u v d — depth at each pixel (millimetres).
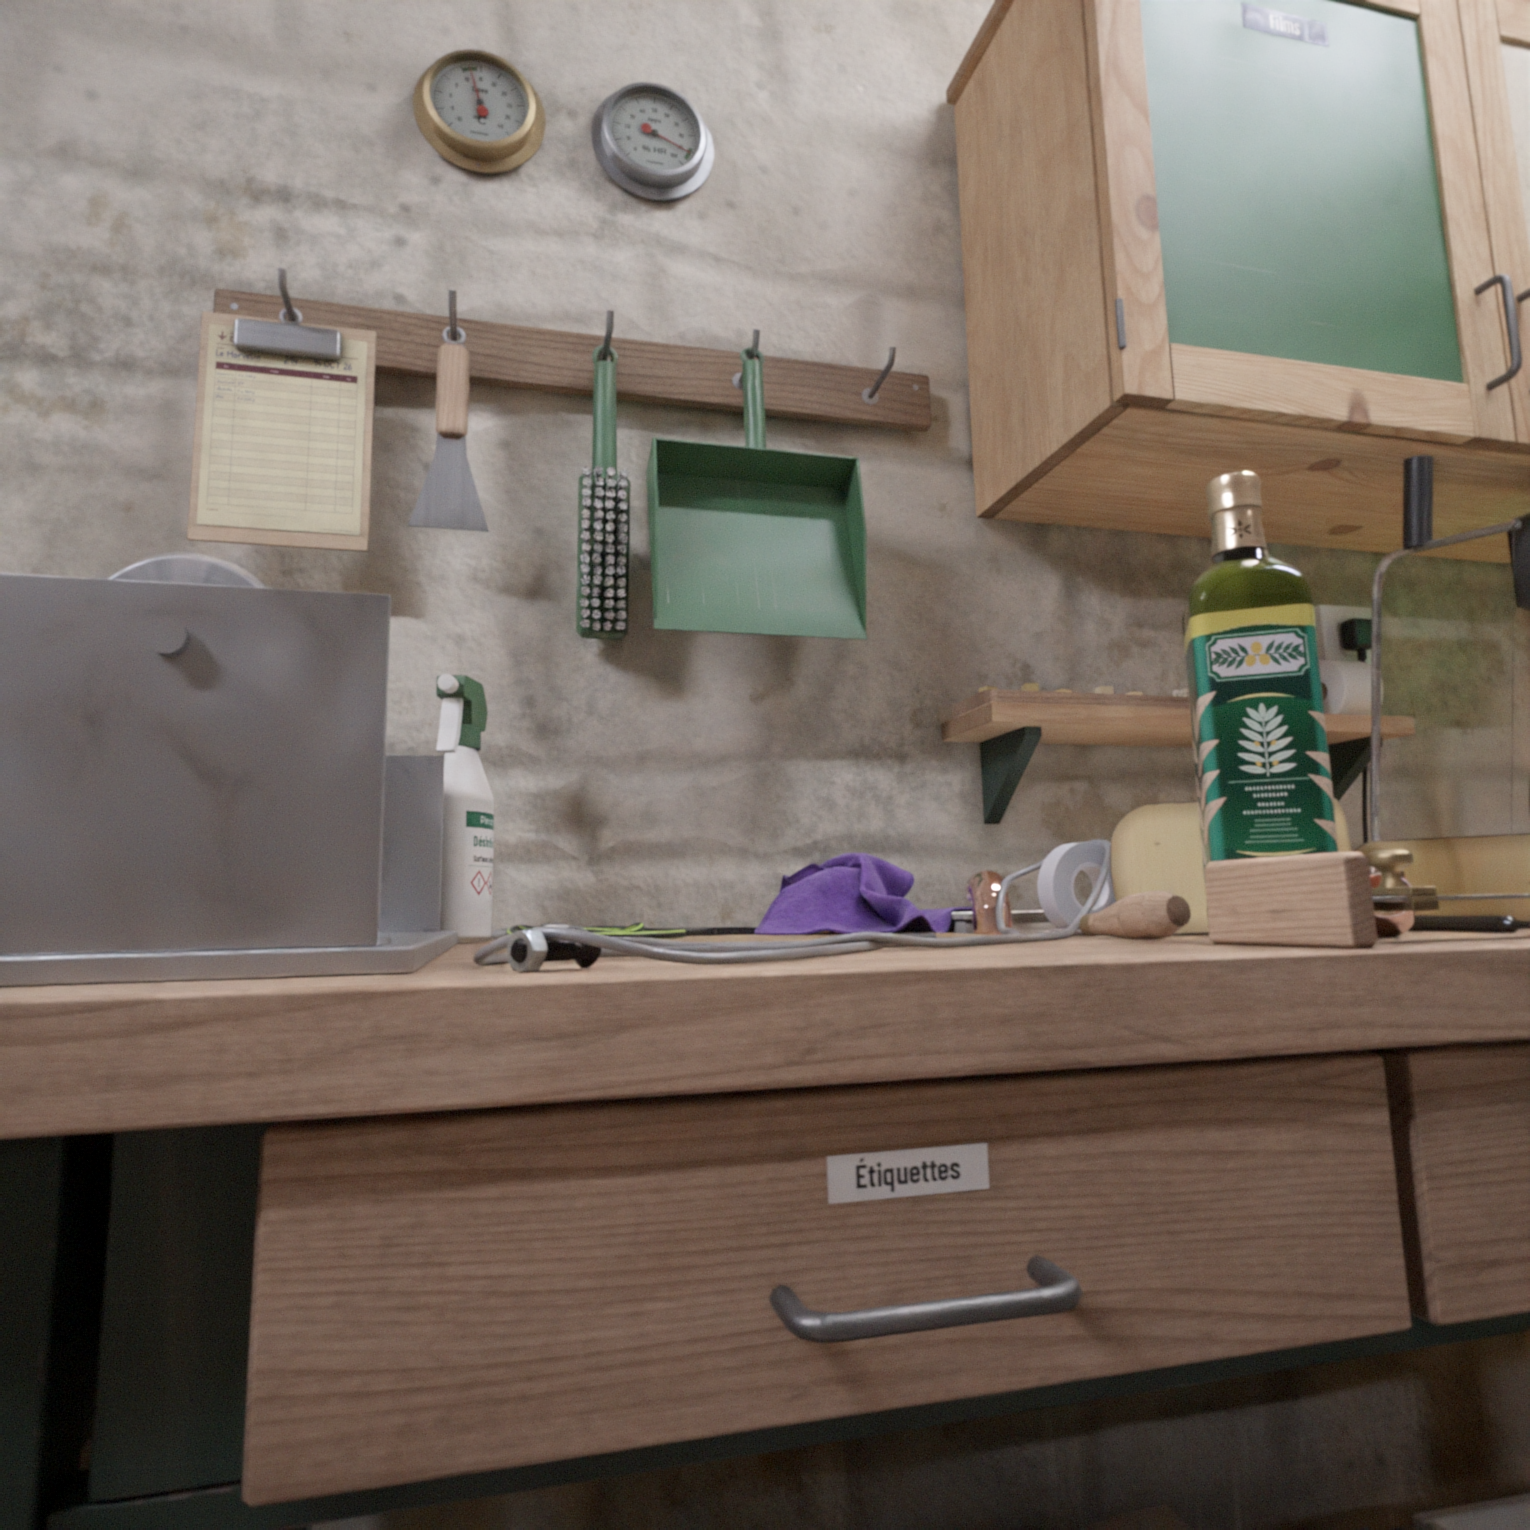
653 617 1144
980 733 1150
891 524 1235
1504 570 1478
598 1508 995
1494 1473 1252
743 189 1252
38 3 1068
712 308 1217
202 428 1000
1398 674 1401
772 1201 397
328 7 1147
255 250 1092
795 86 1294
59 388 1023
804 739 1165
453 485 1054
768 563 1099
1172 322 995
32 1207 352
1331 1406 1210
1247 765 585
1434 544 1025
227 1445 360
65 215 1048
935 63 1355
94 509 1014
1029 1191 424
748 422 1105
